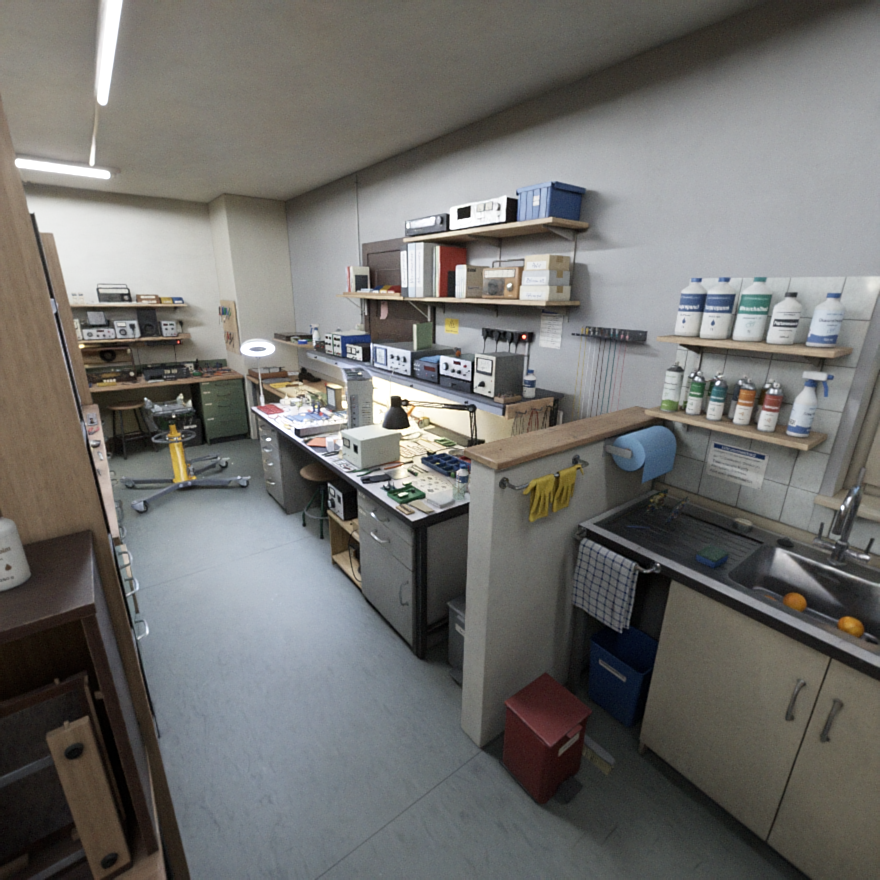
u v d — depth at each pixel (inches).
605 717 77.48
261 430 149.23
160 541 129.16
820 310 56.80
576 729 62.06
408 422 90.97
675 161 72.12
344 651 90.80
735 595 54.63
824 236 59.52
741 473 72.14
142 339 195.78
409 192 128.03
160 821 43.15
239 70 80.89
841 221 57.96
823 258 59.99
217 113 100.93
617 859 58.03
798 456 65.80
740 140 64.89
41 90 90.41
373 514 88.88
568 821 62.13
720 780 60.71
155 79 84.88
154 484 166.47
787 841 55.17
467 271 103.71
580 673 80.79
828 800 50.82
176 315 211.13
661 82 71.71
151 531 134.38
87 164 143.46
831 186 58.13
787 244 62.73
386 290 130.93
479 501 60.62
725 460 73.69
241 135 115.17
